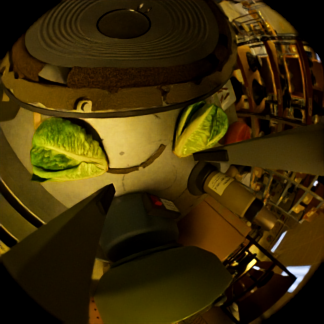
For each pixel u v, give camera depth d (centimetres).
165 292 5.9
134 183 24.6
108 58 5.6
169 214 21.9
